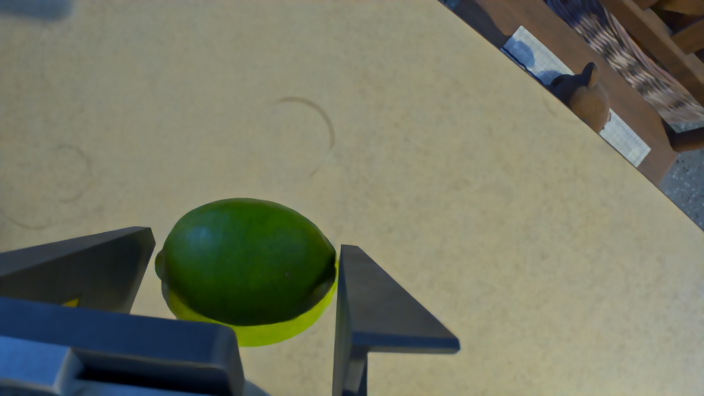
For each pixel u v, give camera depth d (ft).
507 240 1.182
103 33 1.152
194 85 1.159
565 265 1.187
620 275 1.192
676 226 1.199
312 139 1.168
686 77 1.841
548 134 1.189
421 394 1.171
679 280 1.198
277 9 1.168
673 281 1.197
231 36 1.163
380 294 0.349
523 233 1.184
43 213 1.142
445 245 1.176
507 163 1.184
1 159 1.139
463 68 1.183
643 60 2.556
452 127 1.180
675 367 1.196
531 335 1.182
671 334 1.196
